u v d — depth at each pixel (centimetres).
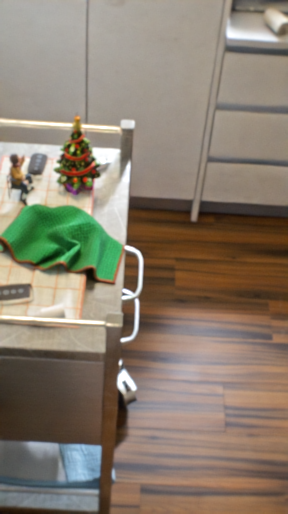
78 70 212.3
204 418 200.9
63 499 153.2
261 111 223.0
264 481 189.1
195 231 251.4
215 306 228.7
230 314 226.9
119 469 189.0
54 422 126.7
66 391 119.5
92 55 208.6
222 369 212.4
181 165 236.8
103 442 130.6
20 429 128.7
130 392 194.4
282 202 247.1
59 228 123.9
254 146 230.3
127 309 225.8
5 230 121.7
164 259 241.4
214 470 190.4
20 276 120.4
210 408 203.2
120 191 136.8
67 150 129.7
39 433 129.5
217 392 206.9
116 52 207.6
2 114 224.3
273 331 223.2
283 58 207.4
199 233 250.8
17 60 210.5
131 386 192.1
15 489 147.3
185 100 218.7
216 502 184.4
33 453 159.4
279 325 225.0
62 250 122.4
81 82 215.2
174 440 195.7
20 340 111.8
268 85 214.0
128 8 197.8
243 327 223.6
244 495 186.1
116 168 141.3
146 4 196.8
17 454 157.7
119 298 118.8
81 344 112.0
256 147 230.6
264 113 221.6
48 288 119.0
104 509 150.5
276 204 247.9
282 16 201.5
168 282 234.5
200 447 194.7
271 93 216.0
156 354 214.7
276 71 210.5
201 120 223.7
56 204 132.9
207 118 223.2
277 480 189.5
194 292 232.2
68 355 112.2
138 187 244.2
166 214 256.4
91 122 225.5
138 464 190.3
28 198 133.7
